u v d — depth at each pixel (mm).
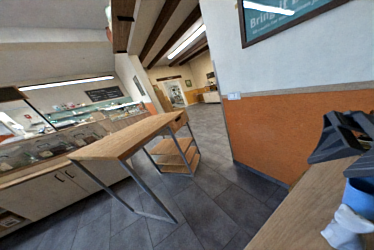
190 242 821
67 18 1795
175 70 6392
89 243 958
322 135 199
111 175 1467
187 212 1026
